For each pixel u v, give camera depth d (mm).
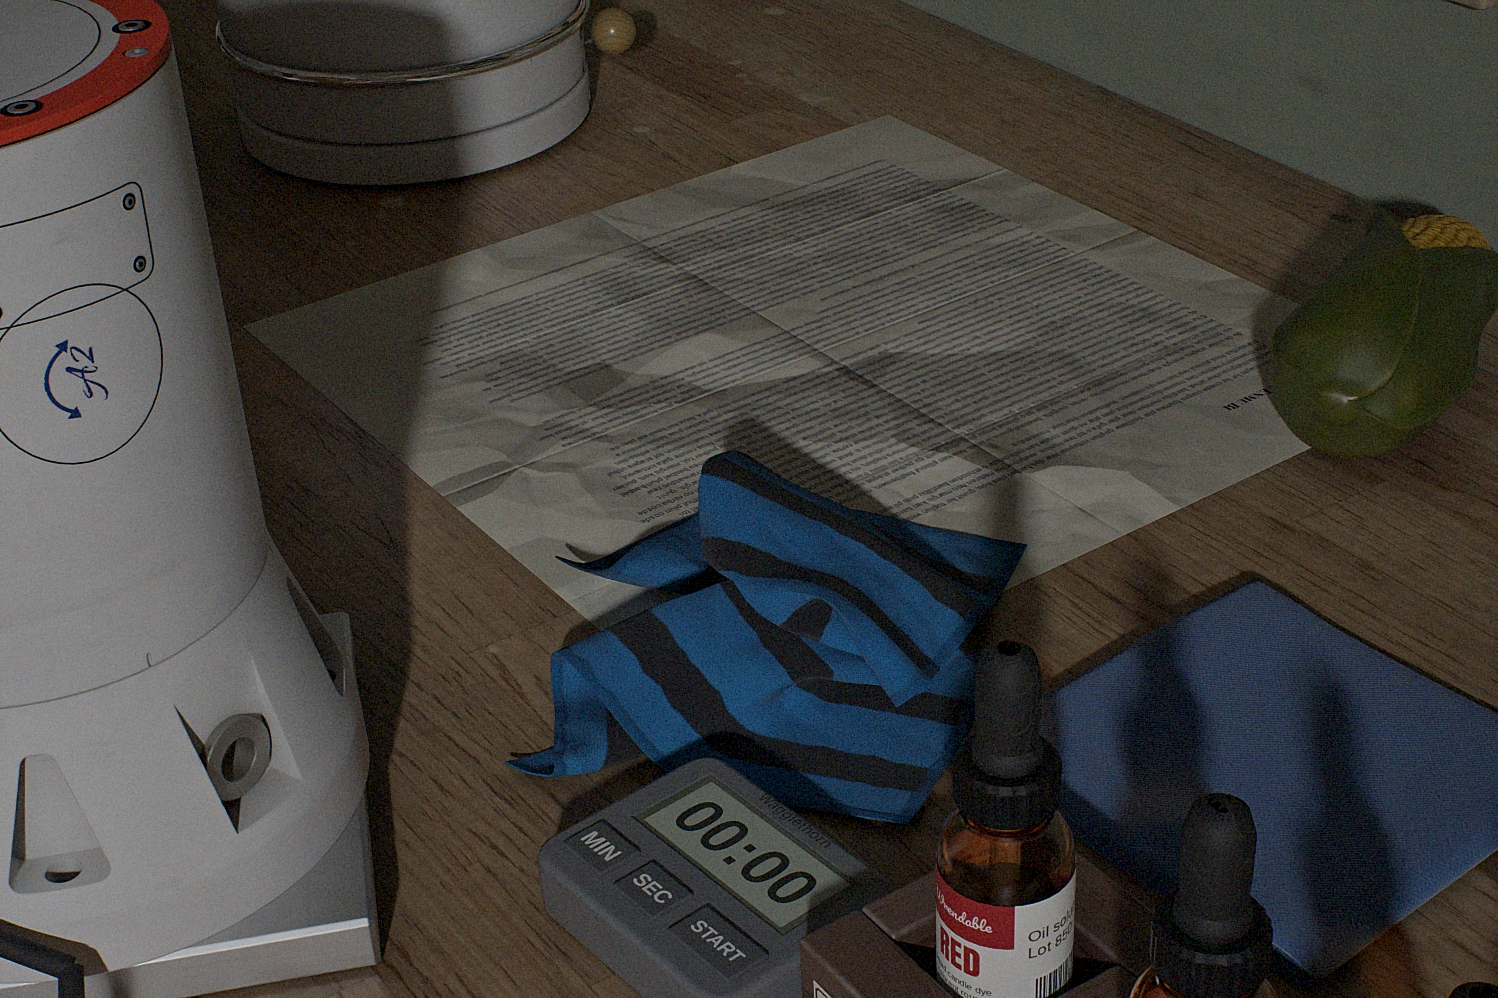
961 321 865
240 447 560
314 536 756
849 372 835
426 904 597
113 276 498
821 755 641
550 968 575
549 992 567
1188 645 665
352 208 984
